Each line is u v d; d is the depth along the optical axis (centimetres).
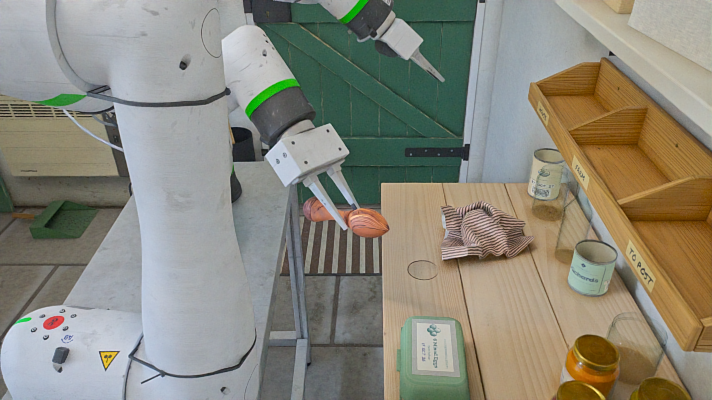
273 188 142.6
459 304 107.7
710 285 72.6
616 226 81.9
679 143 92.1
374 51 239.7
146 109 49.4
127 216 132.8
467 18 229.0
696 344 64.2
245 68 90.1
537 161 134.7
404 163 266.0
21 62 49.2
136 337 65.2
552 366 94.6
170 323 58.1
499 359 96.0
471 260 119.0
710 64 56.1
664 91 56.4
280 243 122.7
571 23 146.5
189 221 54.7
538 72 175.4
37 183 279.1
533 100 124.6
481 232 121.2
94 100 65.9
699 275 74.3
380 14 109.5
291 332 189.6
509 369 94.2
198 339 58.8
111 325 66.9
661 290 69.3
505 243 117.7
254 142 262.7
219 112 53.1
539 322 103.3
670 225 84.0
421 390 83.8
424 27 233.6
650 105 101.7
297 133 90.8
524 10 192.5
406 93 249.4
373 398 183.3
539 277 114.1
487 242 119.0
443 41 236.5
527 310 106.0
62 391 64.0
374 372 192.3
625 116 103.4
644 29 67.3
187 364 59.7
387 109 251.7
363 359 197.2
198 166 52.9
